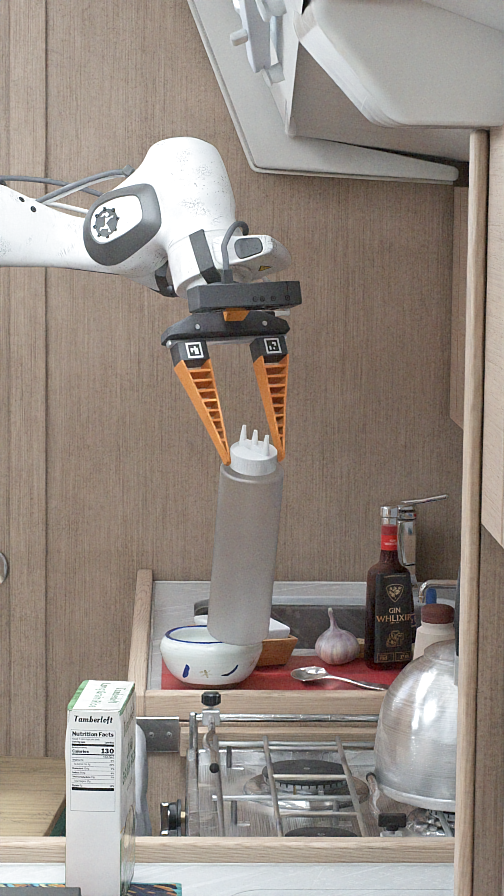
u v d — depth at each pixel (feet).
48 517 11.197
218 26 10.690
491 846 4.667
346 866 6.691
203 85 10.973
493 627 4.613
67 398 11.131
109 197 8.531
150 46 10.943
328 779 7.850
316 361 11.149
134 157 11.003
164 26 10.934
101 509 11.201
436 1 4.080
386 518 10.462
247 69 10.718
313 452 11.202
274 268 8.448
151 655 9.532
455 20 4.177
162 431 11.165
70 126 10.975
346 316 11.128
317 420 11.184
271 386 8.357
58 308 11.077
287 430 11.185
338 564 11.273
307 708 8.603
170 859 6.683
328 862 6.700
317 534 11.251
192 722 8.408
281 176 11.037
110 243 8.495
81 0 10.906
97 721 6.162
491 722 4.636
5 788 9.820
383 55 4.214
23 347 11.068
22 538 11.179
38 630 11.236
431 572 11.293
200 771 8.332
